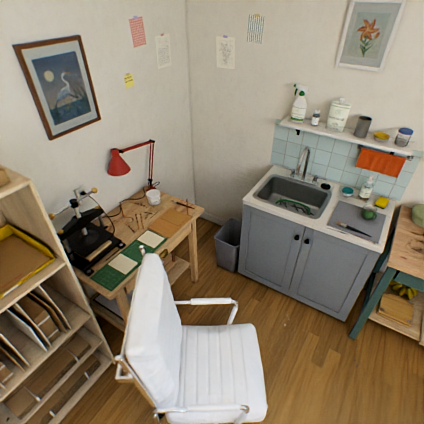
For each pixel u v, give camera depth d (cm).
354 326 209.5
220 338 168.1
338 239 181.5
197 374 153.1
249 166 254.4
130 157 213.2
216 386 148.5
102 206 206.4
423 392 190.6
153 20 188.5
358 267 185.8
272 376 197.8
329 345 214.2
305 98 198.8
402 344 214.8
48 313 151.2
